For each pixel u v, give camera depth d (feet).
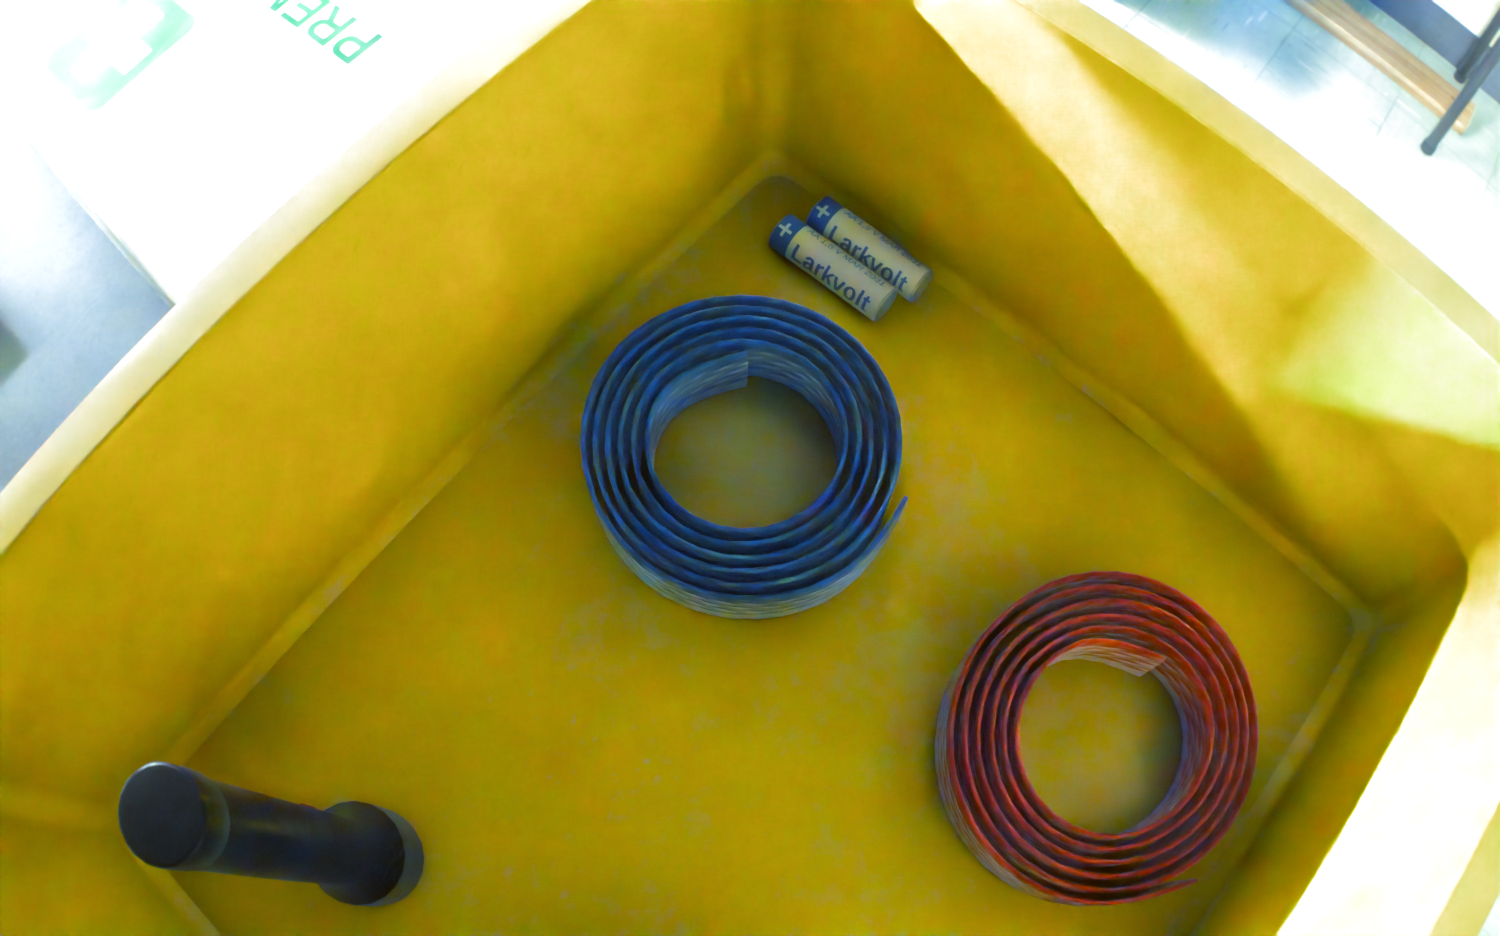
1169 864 1.005
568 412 1.278
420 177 0.915
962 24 1.022
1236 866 1.063
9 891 0.766
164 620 0.980
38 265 1.385
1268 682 1.156
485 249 1.062
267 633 1.154
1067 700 1.153
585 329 1.312
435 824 1.103
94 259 1.385
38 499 0.761
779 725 1.146
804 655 1.174
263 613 1.124
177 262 1.140
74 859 0.932
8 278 1.378
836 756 1.134
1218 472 1.234
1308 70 5.440
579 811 1.111
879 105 1.204
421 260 0.991
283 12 1.286
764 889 1.082
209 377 0.847
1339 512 1.116
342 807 1.020
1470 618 0.932
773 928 1.066
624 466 1.177
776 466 1.254
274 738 1.132
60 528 0.789
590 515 1.232
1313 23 5.598
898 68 1.136
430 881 1.079
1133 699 1.152
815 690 1.160
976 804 1.037
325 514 1.115
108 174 1.193
